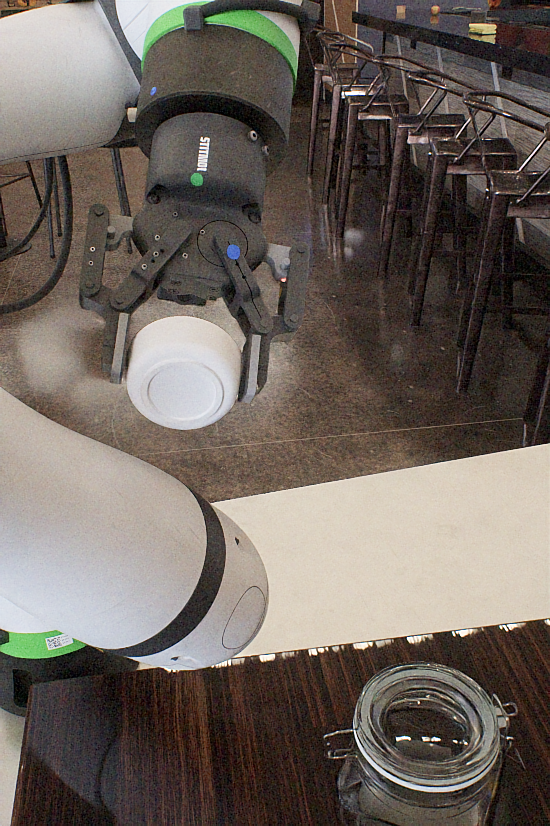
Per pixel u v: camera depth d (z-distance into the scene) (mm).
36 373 3291
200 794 596
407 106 4435
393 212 4026
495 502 1019
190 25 497
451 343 3457
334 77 5311
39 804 592
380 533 969
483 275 2865
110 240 491
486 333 3540
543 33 4231
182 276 489
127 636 509
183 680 691
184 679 692
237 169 490
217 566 541
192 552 516
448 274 4201
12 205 5593
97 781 608
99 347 3500
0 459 389
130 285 478
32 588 447
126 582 476
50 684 690
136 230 492
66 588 455
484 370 3227
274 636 826
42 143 582
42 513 418
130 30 586
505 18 6022
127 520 469
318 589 886
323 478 2584
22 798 597
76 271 4368
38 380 3235
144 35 581
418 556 931
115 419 2946
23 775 613
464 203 3958
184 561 509
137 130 523
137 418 2949
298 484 2557
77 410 3012
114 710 665
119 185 4445
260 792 597
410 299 3908
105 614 483
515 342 3452
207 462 2681
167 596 503
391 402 3013
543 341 2676
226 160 487
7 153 567
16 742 720
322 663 704
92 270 475
